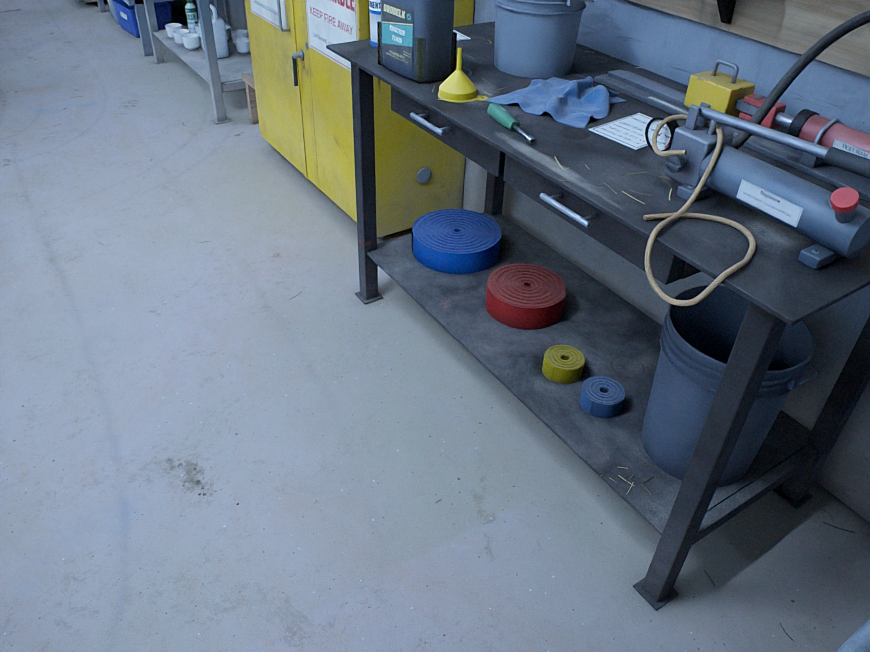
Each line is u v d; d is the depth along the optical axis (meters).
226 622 1.502
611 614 1.546
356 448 1.917
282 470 1.846
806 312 1.004
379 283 2.555
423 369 2.186
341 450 1.909
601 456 1.653
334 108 2.590
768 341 1.103
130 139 3.522
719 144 1.219
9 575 1.567
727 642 1.498
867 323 1.485
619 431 1.720
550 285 2.082
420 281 2.216
